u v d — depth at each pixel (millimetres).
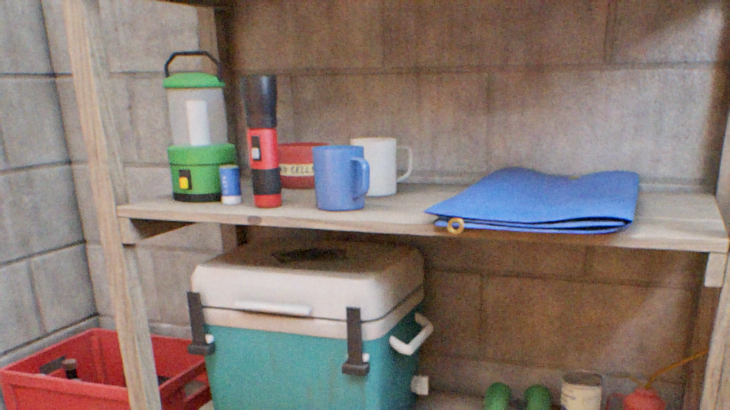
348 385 1222
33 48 1542
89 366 1781
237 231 1544
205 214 1132
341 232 1502
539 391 1410
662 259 1308
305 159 1313
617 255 1332
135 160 1608
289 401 1280
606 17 1196
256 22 1399
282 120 1454
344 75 1379
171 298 1716
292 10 1367
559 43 1233
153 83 1521
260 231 1567
